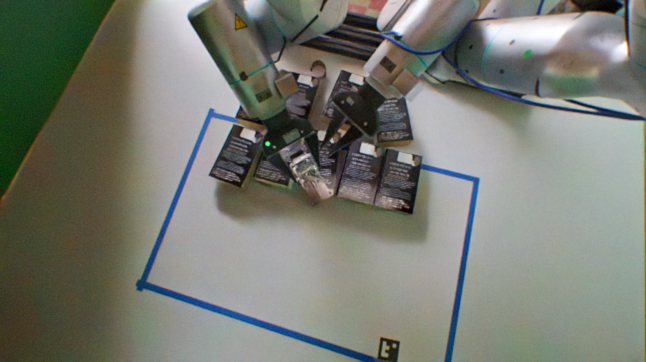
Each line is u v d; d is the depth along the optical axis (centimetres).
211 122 74.3
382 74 43.0
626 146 72.8
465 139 73.2
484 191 69.8
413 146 72.7
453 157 72.0
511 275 64.8
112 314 62.6
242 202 69.0
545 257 65.8
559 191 69.8
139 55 79.5
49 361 60.2
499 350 60.9
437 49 38.5
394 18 45.5
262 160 67.0
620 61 25.9
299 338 61.5
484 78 39.6
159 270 65.0
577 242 66.7
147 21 82.4
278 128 48.7
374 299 63.5
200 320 62.3
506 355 60.7
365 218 68.0
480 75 39.9
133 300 63.3
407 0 43.0
